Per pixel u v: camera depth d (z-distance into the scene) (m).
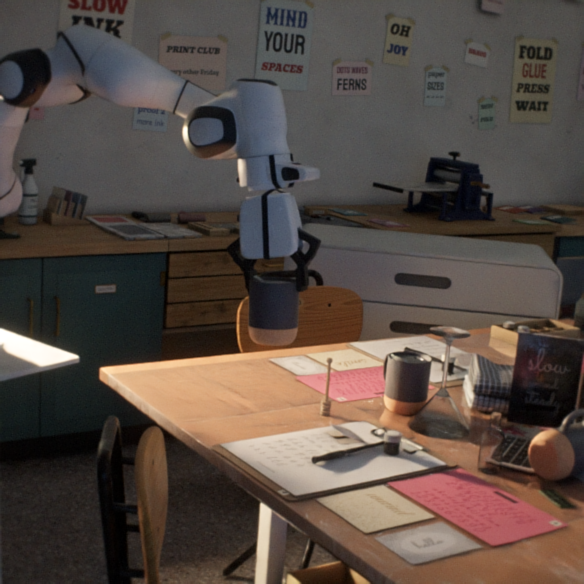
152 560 1.421
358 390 2.094
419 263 3.027
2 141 1.983
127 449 3.688
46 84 1.840
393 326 3.087
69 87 1.910
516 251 3.190
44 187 3.857
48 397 3.458
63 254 3.365
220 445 1.733
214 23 4.088
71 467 3.484
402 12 4.577
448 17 4.725
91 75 1.807
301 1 4.282
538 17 5.034
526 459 1.745
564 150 5.338
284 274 2.766
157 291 3.598
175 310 3.656
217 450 1.713
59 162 3.867
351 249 3.039
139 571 1.544
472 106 4.923
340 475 1.643
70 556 2.867
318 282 2.829
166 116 4.064
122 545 1.687
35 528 3.014
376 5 4.492
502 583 1.333
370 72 4.551
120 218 3.882
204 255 3.671
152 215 3.845
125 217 3.971
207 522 3.163
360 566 1.381
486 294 3.026
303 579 2.241
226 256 3.722
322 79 4.426
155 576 1.428
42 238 3.428
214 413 1.898
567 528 1.513
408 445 1.796
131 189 4.056
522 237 4.468
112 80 1.794
